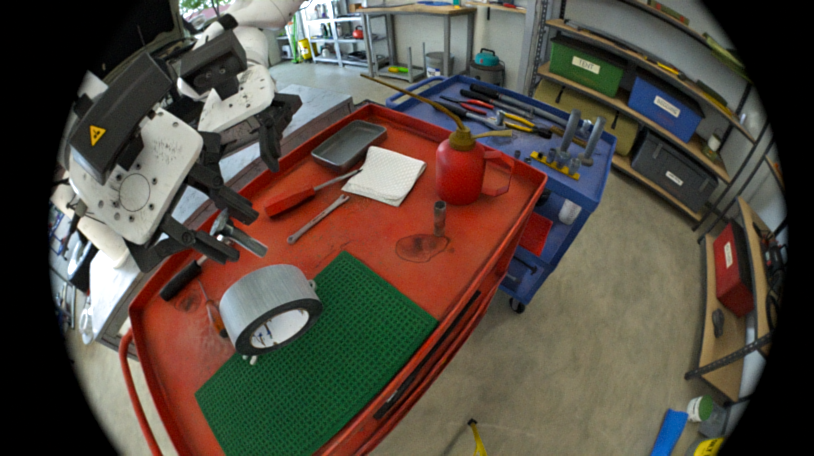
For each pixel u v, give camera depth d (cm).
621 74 123.7
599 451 74.4
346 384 28.8
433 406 97.1
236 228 18.9
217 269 39.3
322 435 24.9
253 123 24.3
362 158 53.7
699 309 103.4
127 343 27.3
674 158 127.8
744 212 78.3
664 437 64.2
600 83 140.0
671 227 142.1
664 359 92.7
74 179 6.9
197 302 35.5
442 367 89.1
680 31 86.8
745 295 72.1
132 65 6.1
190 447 20.8
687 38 85.9
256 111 22.6
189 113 137.2
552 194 100.1
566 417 87.7
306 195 45.8
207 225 42.3
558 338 109.7
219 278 38.2
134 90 6.8
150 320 32.7
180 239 14.5
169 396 25.1
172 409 23.9
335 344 31.9
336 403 27.4
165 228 13.6
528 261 114.7
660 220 146.3
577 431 82.8
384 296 35.7
